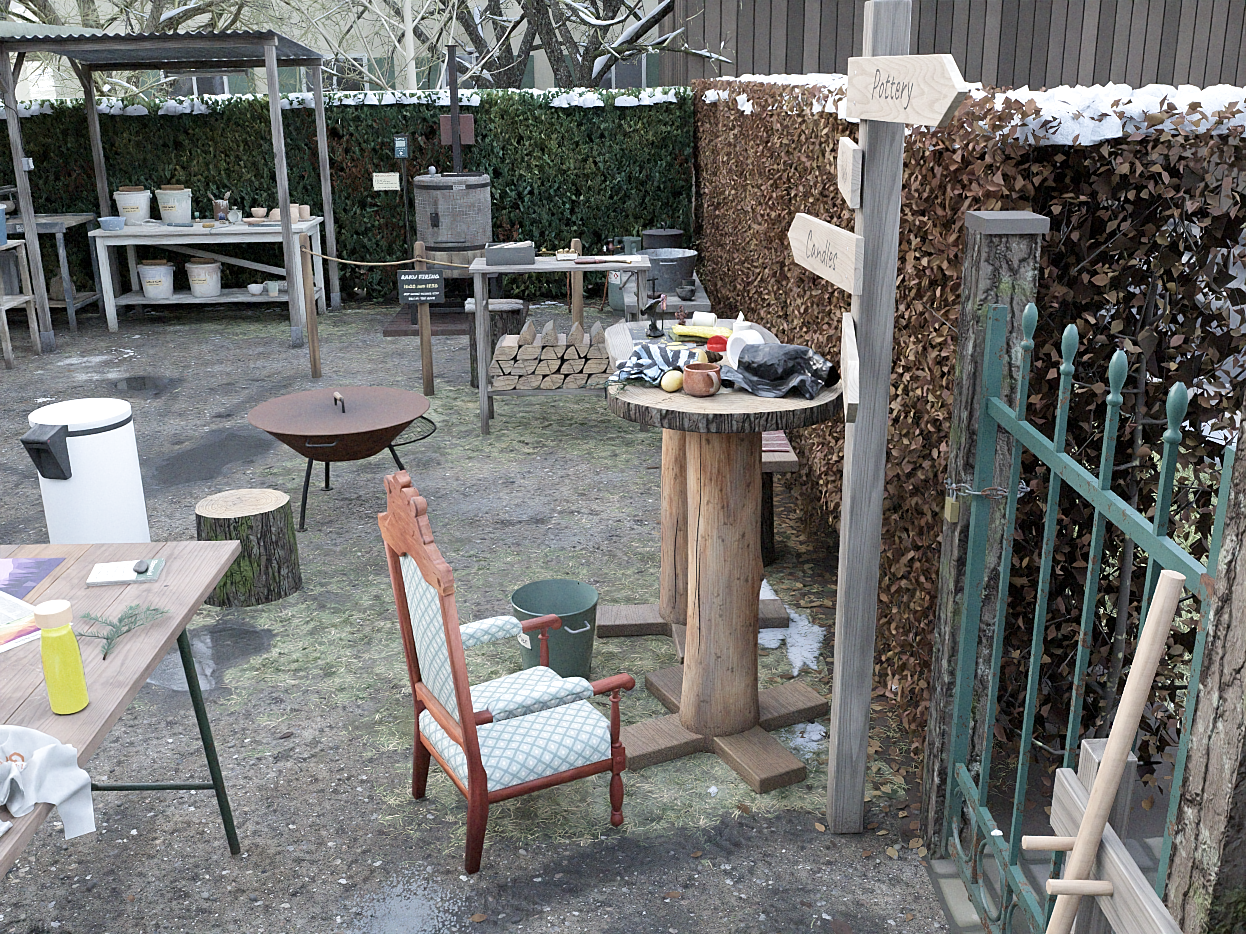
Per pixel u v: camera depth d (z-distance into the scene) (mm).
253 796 3172
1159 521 1708
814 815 3062
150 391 7309
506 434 6312
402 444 6169
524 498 5377
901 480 3440
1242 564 1439
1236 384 2695
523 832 2996
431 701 2956
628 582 4479
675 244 8077
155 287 9105
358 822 3057
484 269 6036
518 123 9473
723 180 8022
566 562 4670
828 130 4210
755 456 3135
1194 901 1568
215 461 5954
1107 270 2540
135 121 9438
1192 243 2536
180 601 2537
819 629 4069
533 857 2913
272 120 7925
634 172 9573
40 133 9392
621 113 9538
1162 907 1211
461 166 9327
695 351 3242
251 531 4256
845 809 2960
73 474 4191
